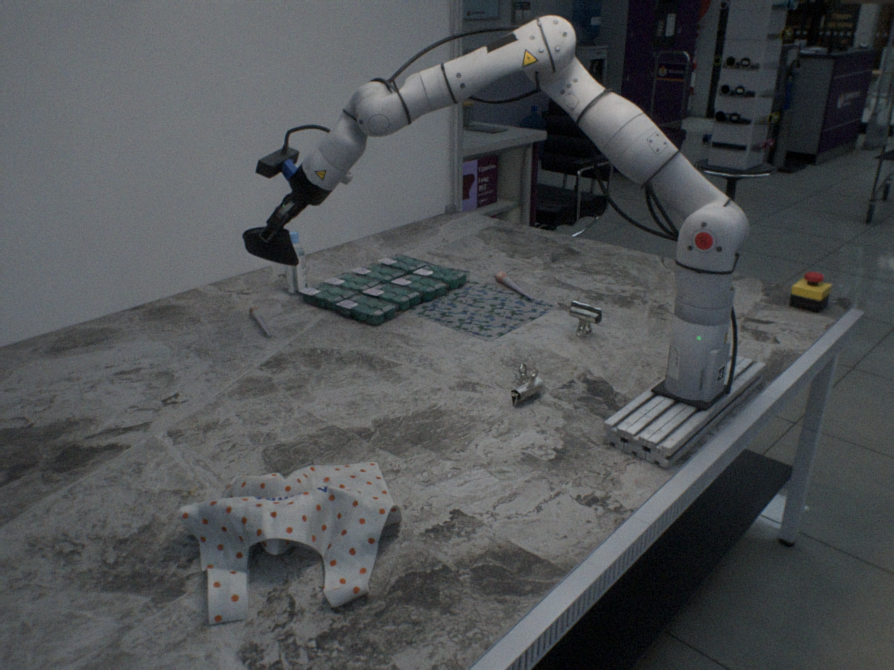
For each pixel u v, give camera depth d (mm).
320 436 1287
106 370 1520
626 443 1230
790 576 2001
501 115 6859
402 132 2341
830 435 2633
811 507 2267
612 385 1446
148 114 1729
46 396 1423
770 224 5018
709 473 1217
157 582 970
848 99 6786
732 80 3294
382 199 2354
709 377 1275
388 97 1266
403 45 2248
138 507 1112
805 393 2909
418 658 856
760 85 3236
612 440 1246
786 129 6365
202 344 1630
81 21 1571
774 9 3115
